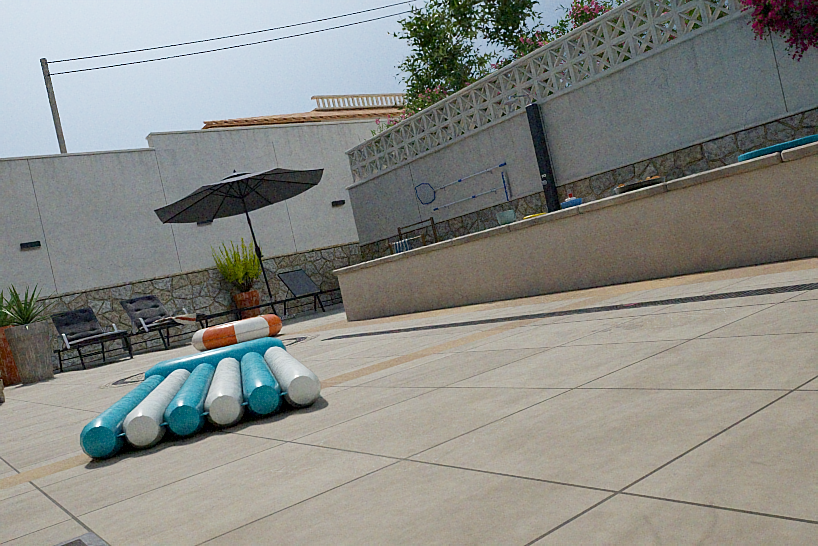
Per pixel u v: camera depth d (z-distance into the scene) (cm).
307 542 90.4
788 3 654.8
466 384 179.7
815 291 205.8
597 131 862.7
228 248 1403.2
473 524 84.0
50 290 1209.2
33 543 119.1
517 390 157.8
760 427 96.1
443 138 1100.9
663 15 772.2
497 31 1096.0
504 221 458.8
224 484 130.8
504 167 998.2
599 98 852.0
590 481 89.8
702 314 209.7
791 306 188.9
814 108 662.5
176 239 1345.5
